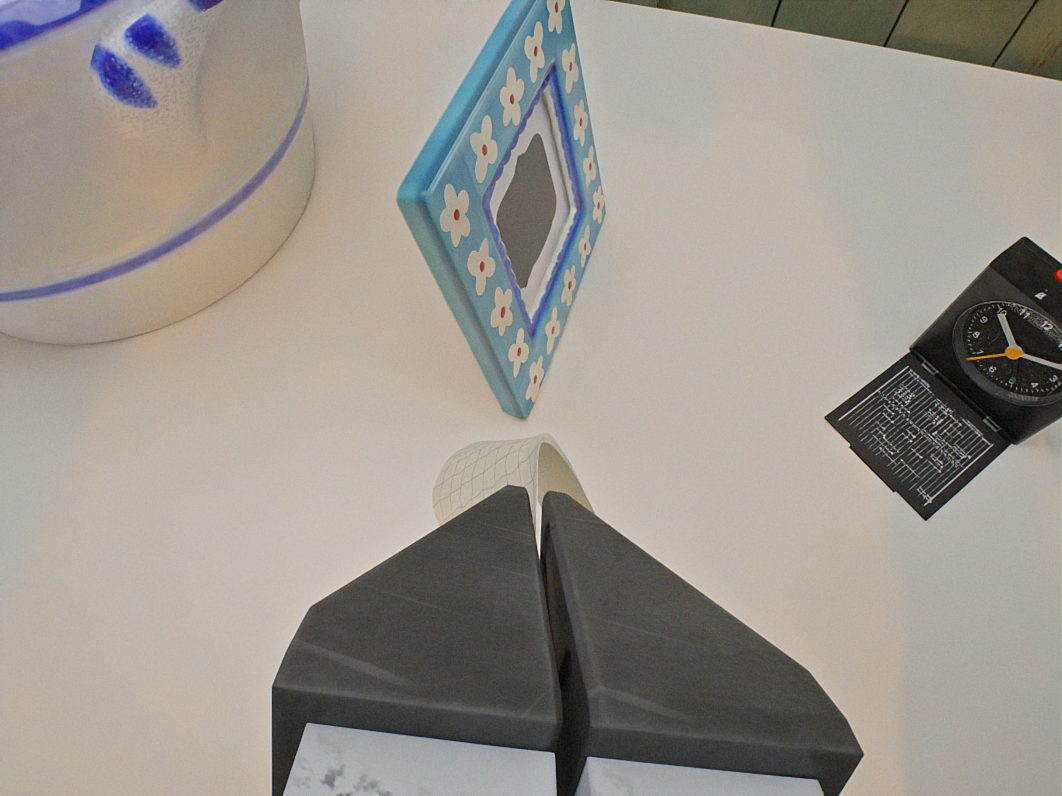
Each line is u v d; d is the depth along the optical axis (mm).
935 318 388
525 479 131
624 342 380
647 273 404
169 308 371
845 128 466
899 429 352
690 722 60
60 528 328
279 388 367
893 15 668
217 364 374
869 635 304
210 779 276
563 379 369
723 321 387
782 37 516
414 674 60
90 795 273
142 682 294
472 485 150
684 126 467
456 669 61
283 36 326
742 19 688
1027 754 279
